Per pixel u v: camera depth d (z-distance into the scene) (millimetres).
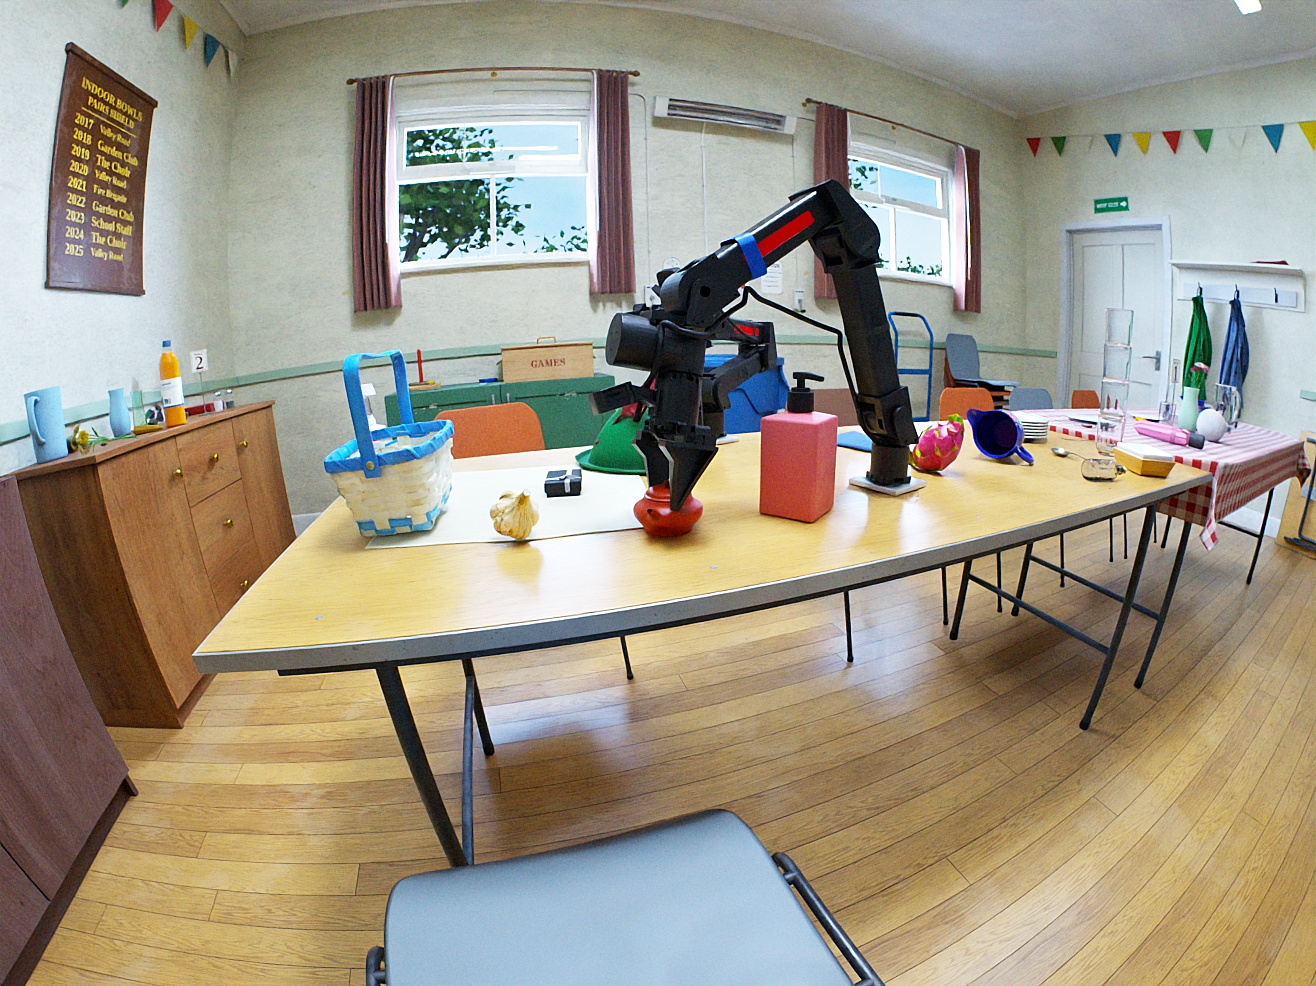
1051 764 989
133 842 662
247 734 1126
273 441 2034
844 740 1199
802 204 596
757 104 2838
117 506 938
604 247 2735
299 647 373
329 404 2612
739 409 2534
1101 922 561
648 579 506
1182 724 965
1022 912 648
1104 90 2473
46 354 919
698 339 597
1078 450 1047
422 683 1453
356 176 2209
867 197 3260
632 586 492
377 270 2441
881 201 3299
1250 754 759
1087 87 2537
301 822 886
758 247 592
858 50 2866
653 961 363
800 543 581
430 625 419
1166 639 1355
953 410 2020
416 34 2145
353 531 650
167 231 1565
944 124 3237
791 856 883
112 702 979
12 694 476
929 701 1303
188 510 1307
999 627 1621
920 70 3017
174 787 867
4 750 413
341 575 513
